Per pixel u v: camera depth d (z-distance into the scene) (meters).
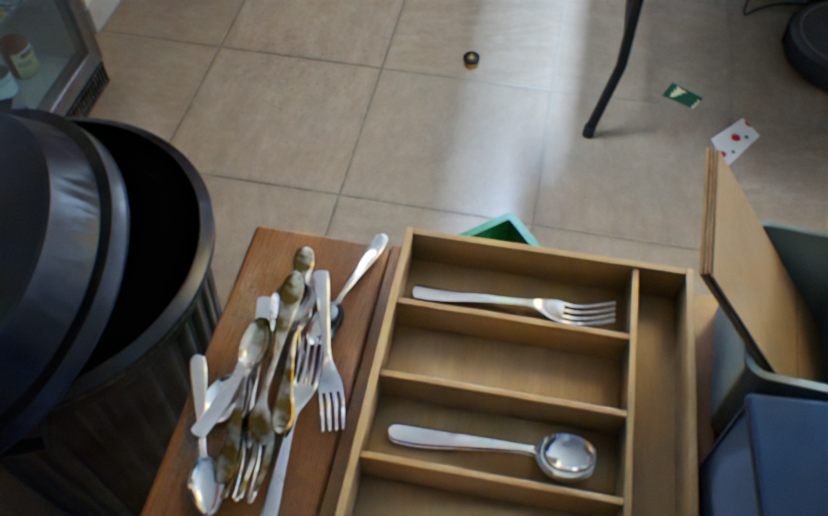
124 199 1.018
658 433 0.731
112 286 0.958
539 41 2.224
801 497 0.554
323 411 0.752
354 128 2.030
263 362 0.784
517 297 0.819
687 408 0.700
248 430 0.726
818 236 0.707
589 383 0.761
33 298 0.901
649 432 0.731
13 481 1.493
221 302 1.723
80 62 1.982
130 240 1.399
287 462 0.723
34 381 0.916
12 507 1.464
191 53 2.206
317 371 0.755
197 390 0.750
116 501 1.294
